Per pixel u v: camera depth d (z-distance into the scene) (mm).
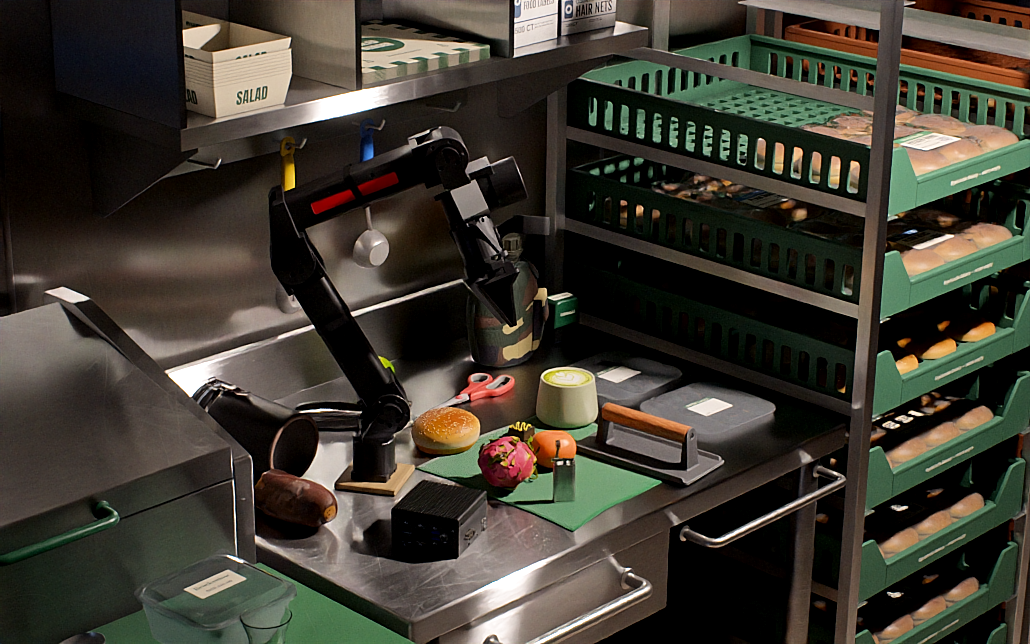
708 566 3726
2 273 2864
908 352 3426
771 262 3365
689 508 2940
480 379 3333
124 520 2557
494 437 3114
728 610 3558
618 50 3237
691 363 3796
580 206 3571
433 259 3472
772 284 3300
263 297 3221
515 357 3388
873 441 3456
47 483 2513
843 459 3293
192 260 3100
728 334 3401
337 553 2749
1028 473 3662
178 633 2541
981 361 3445
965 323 3554
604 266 3705
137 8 2663
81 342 2790
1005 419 3562
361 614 2643
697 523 3559
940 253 3368
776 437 3130
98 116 2789
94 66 2766
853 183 3208
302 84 2899
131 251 3014
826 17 3703
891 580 3418
